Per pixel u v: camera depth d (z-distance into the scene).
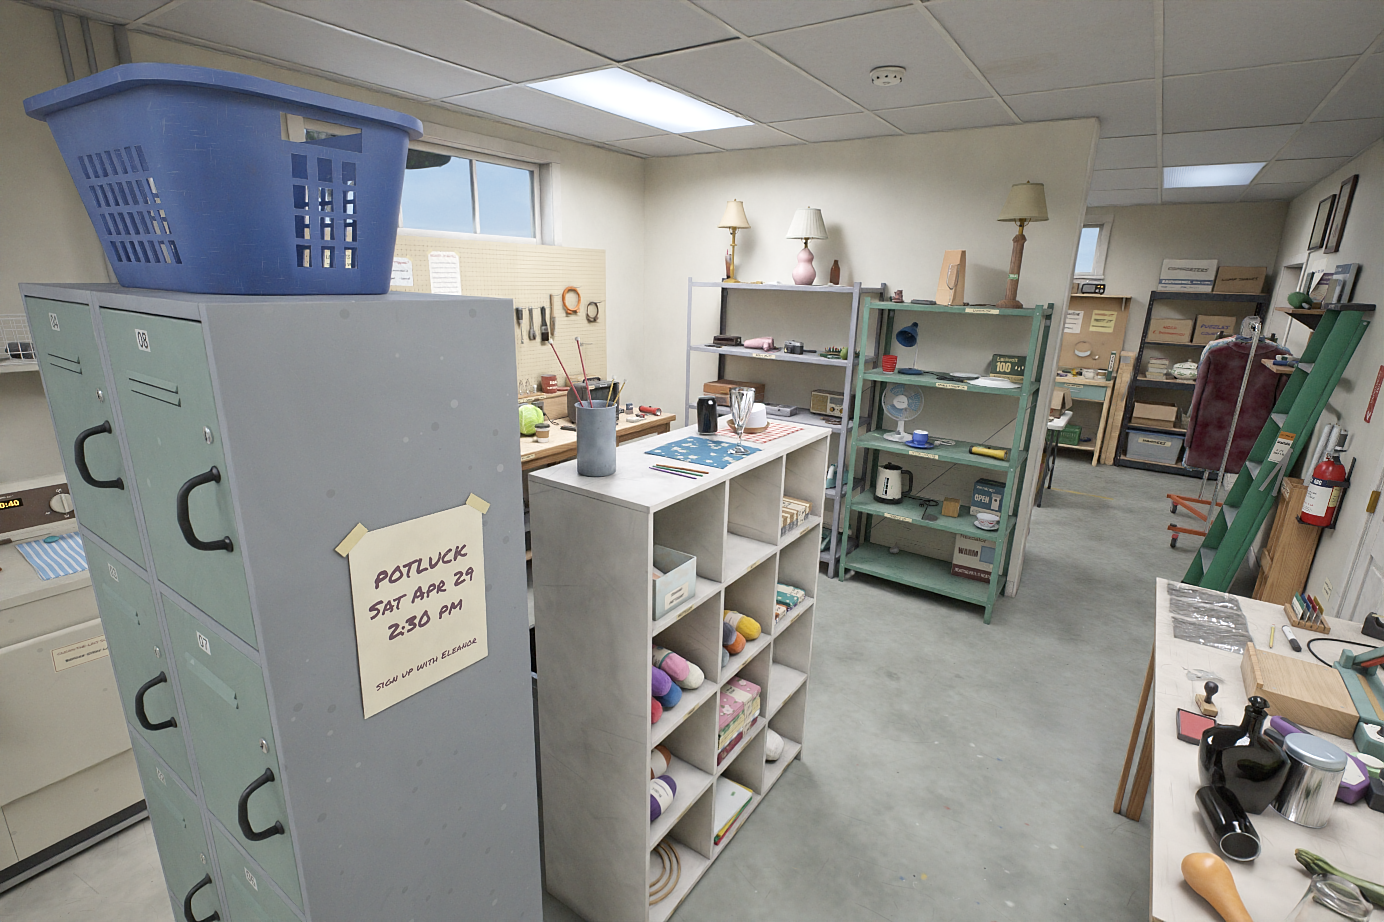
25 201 2.285
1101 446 7.423
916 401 3.815
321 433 0.825
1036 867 2.151
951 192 3.730
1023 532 3.884
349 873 0.972
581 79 2.887
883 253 4.016
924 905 2.009
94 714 2.021
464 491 1.022
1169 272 6.398
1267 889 1.072
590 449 1.615
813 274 4.075
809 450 2.284
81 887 1.991
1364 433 2.911
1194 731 1.429
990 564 3.850
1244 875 1.097
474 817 1.164
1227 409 4.614
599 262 4.601
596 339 4.713
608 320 4.835
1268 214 6.246
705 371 4.940
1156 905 1.039
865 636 3.516
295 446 0.802
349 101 0.887
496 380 1.035
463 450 1.006
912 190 3.846
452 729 1.086
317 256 0.931
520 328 4.128
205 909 1.295
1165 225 6.699
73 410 1.079
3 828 1.915
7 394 2.332
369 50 2.594
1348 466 3.026
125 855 2.102
